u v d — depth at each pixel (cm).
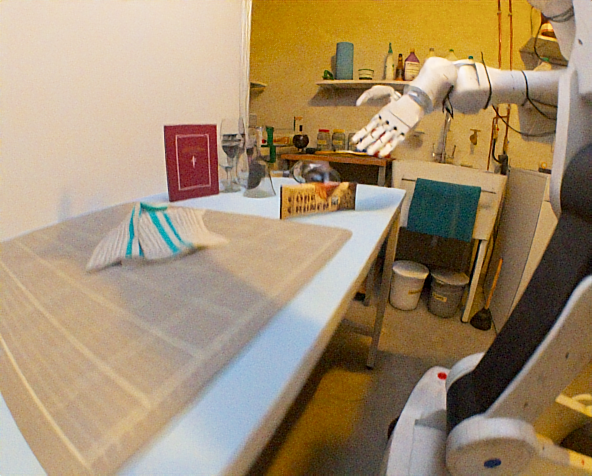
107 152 59.5
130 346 17.8
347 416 95.5
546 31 97.6
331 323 24.0
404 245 205.7
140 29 55.9
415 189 126.8
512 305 122.6
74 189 53.5
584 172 24.1
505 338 37.1
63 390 13.0
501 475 32.2
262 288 26.8
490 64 137.7
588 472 25.7
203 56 79.3
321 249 36.7
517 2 112.1
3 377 12.4
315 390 107.7
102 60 50.1
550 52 110.3
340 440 85.8
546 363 27.7
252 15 184.0
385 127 52.8
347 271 31.5
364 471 74.2
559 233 30.1
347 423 92.5
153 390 14.5
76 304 21.9
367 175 199.0
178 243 35.5
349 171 203.2
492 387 34.9
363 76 161.0
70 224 47.3
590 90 21.7
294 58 186.8
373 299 175.6
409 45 154.1
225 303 24.1
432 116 166.4
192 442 12.0
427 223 129.8
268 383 16.3
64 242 37.4
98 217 51.9
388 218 54.1
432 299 157.2
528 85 43.7
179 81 74.0
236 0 83.3
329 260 34.0
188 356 17.6
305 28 174.7
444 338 137.2
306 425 91.8
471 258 187.7
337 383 111.4
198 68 79.1
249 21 89.8
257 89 206.9
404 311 162.5
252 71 202.7
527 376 29.2
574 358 25.8
